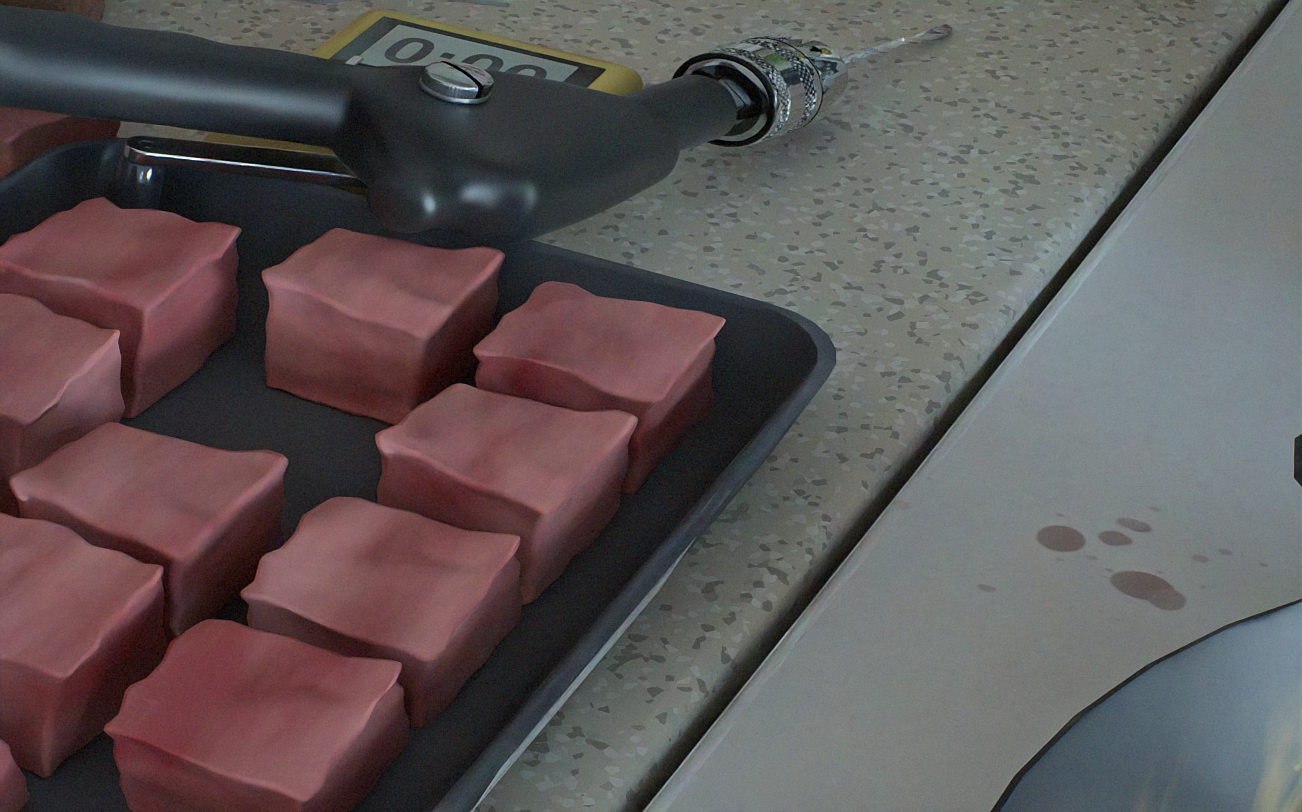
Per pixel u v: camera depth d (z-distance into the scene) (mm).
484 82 573
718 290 562
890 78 691
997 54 704
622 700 503
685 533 499
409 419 512
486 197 553
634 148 580
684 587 530
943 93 687
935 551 550
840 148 662
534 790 484
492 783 466
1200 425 590
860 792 495
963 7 723
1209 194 665
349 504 492
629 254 620
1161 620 538
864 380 587
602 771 488
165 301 539
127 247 548
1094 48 710
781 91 628
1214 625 538
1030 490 568
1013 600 540
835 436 571
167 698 452
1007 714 513
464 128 562
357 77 575
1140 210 657
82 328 529
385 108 564
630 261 618
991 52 705
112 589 469
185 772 450
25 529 482
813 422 574
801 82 634
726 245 625
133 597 468
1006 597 540
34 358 522
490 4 707
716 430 563
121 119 567
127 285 538
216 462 501
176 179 594
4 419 512
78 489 488
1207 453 582
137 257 546
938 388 588
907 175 655
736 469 515
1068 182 657
